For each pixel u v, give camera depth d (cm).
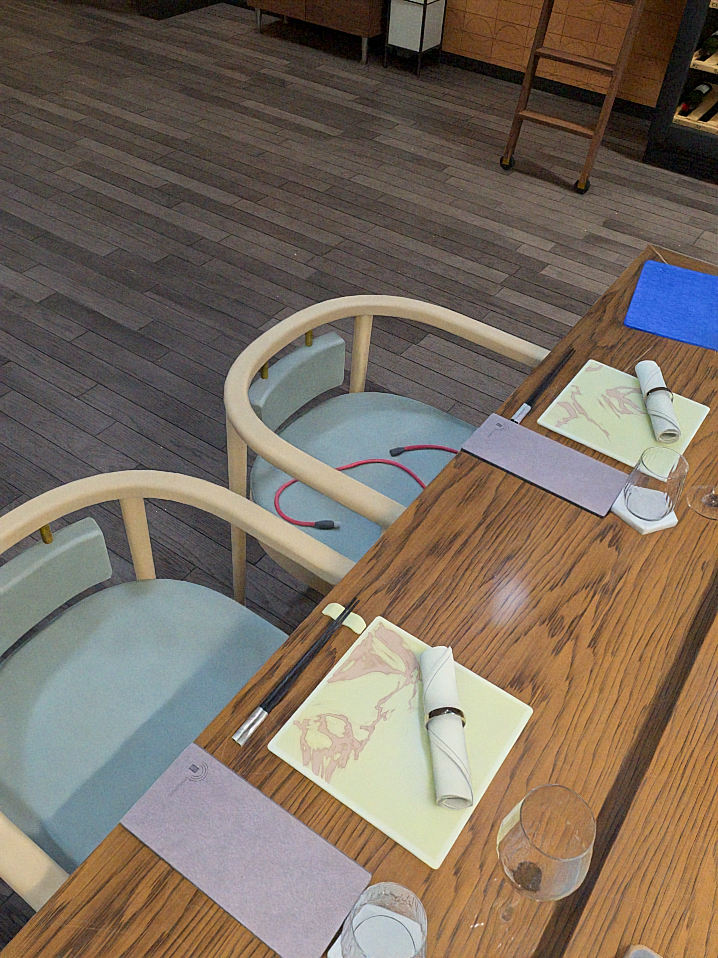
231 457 153.5
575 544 111.2
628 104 437.6
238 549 172.7
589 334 148.5
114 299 283.7
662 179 382.5
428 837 80.4
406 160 381.7
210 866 77.9
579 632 100.7
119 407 242.4
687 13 346.3
